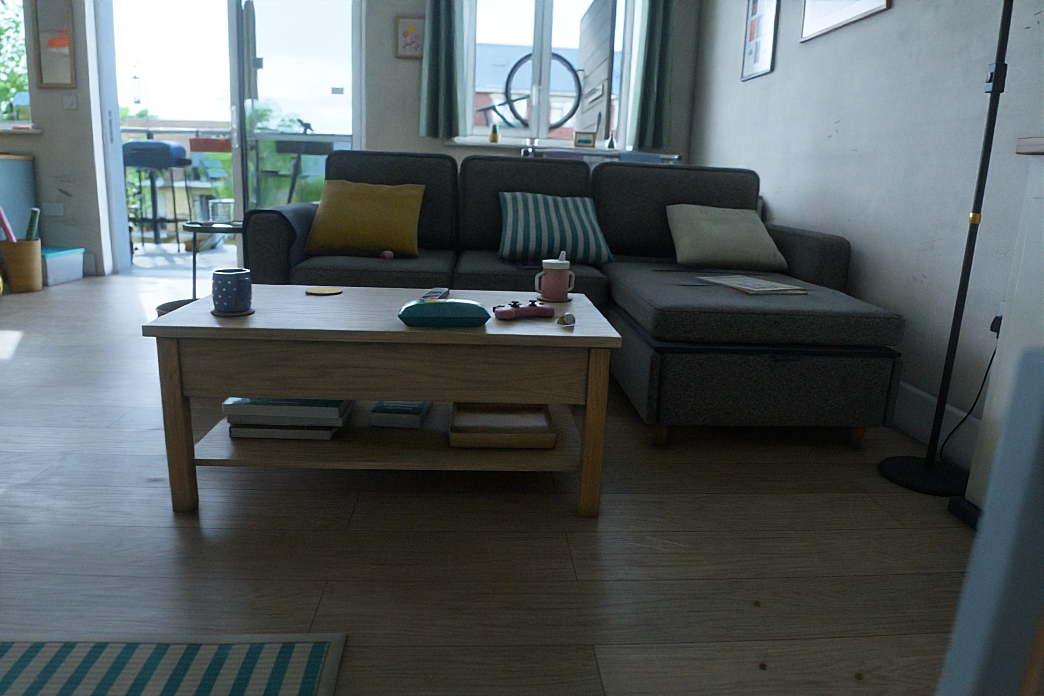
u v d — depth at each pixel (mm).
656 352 1915
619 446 2019
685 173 2955
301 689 1000
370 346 1457
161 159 5902
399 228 2619
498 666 1081
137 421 2031
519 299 1866
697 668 1093
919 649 1149
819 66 2883
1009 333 1518
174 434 1464
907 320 2259
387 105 4512
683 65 4589
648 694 1032
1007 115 1810
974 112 1941
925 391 2156
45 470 1670
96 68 4395
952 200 2040
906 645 1159
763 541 1503
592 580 1332
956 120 2020
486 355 1481
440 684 1035
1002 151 1830
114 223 4666
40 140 4389
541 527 1529
